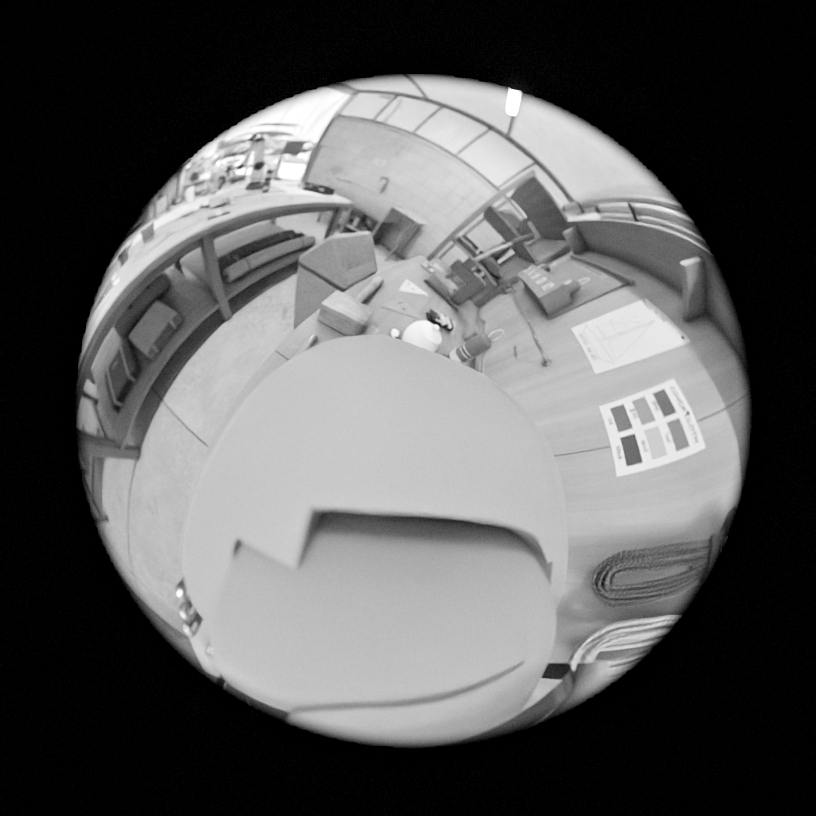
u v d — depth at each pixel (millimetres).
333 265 528
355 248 539
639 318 116
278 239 648
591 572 75
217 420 564
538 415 329
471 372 64
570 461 216
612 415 169
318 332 310
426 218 1481
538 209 375
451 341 615
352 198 964
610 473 138
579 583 77
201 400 494
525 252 633
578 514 154
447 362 61
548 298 361
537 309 482
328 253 472
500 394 53
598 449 176
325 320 306
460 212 1265
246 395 199
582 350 271
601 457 165
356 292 397
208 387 537
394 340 63
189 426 411
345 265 546
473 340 447
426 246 1944
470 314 850
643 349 115
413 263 659
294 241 739
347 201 625
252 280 614
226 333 633
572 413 253
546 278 375
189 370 428
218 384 591
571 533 145
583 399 239
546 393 333
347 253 515
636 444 110
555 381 322
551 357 358
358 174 758
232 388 660
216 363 584
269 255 627
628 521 73
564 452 236
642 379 118
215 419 555
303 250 903
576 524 147
